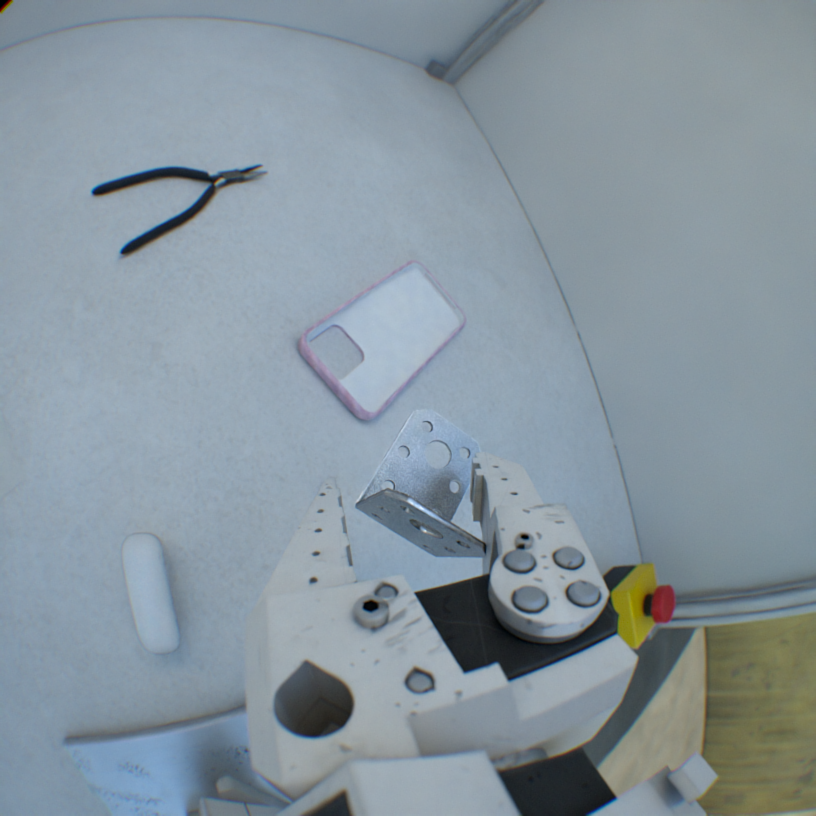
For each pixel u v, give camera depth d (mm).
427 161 418
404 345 311
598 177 412
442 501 151
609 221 417
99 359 181
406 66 499
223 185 253
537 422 383
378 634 59
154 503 183
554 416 402
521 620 59
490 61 485
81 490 158
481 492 128
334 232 307
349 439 265
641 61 302
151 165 221
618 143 375
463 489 156
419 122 444
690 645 2207
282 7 324
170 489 191
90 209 186
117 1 158
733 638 2188
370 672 52
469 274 390
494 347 377
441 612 68
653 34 267
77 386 169
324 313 281
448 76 536
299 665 52
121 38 202
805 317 252
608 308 444
